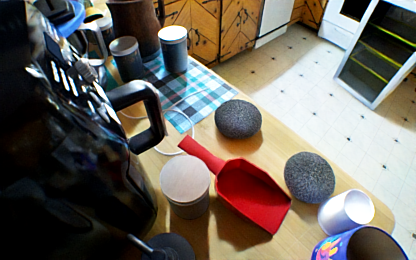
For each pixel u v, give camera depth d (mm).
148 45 527
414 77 1708
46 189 116
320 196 328
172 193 261
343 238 229
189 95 492
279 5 1868
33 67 110
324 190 331
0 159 91
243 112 435
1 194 97
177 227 327
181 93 501
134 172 209
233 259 296
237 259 295
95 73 213
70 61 199
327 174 345
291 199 342
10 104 94
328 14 2034
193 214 310
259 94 1763
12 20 153
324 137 1494
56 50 174
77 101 144
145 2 455
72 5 379
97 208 160
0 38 133
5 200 100
